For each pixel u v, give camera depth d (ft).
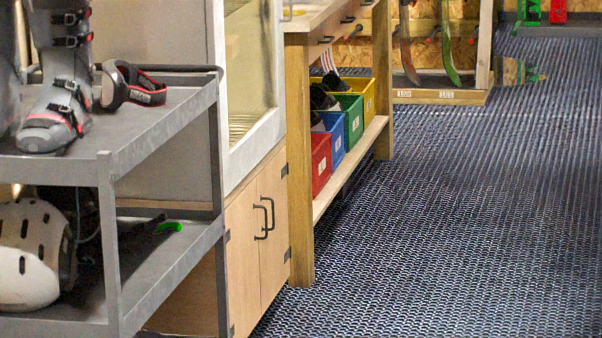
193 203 12.752
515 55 27.956
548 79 25.766
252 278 13.860
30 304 10.159
